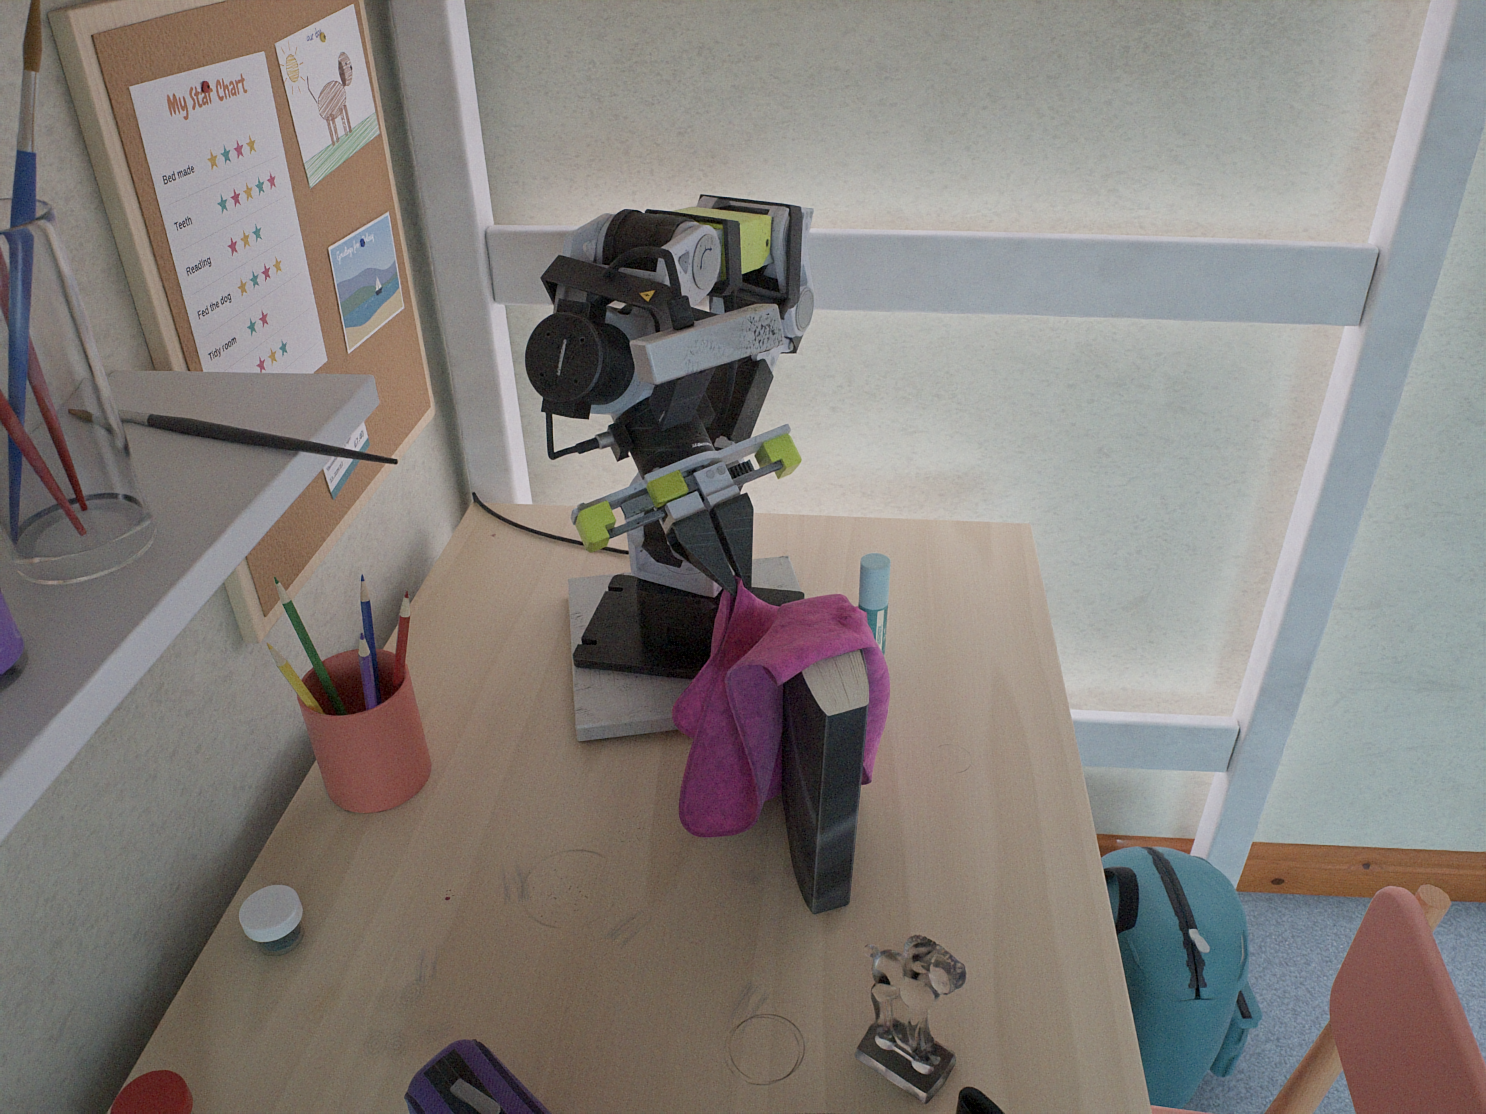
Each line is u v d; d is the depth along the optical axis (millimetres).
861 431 1271
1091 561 1335
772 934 716
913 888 745
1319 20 990
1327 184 1068
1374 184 1063
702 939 713
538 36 1070
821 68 1061
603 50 1071
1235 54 1014
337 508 935
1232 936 1199
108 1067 675
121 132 632
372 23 984
